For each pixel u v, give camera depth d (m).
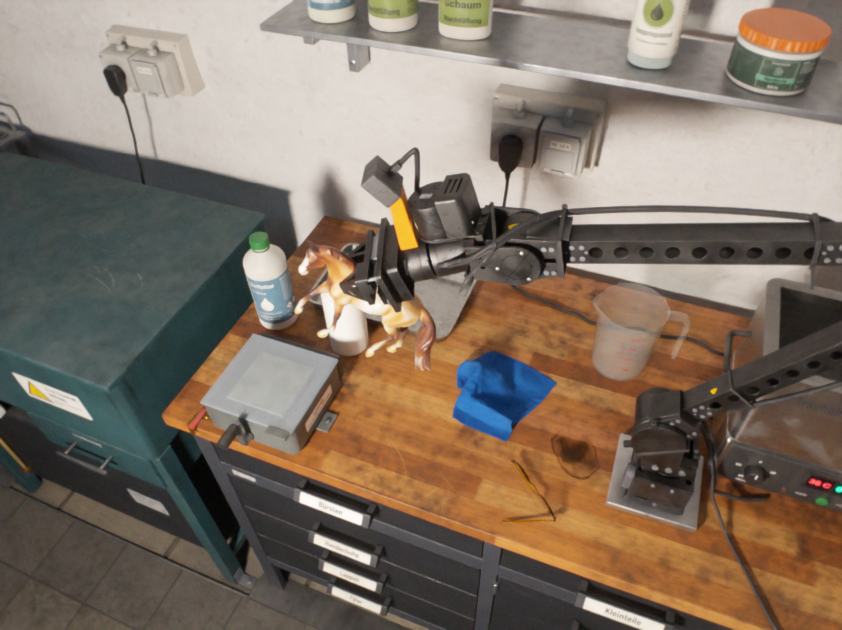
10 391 1.313
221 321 1.361
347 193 1.483
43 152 1.855
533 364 1.198
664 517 0.968
